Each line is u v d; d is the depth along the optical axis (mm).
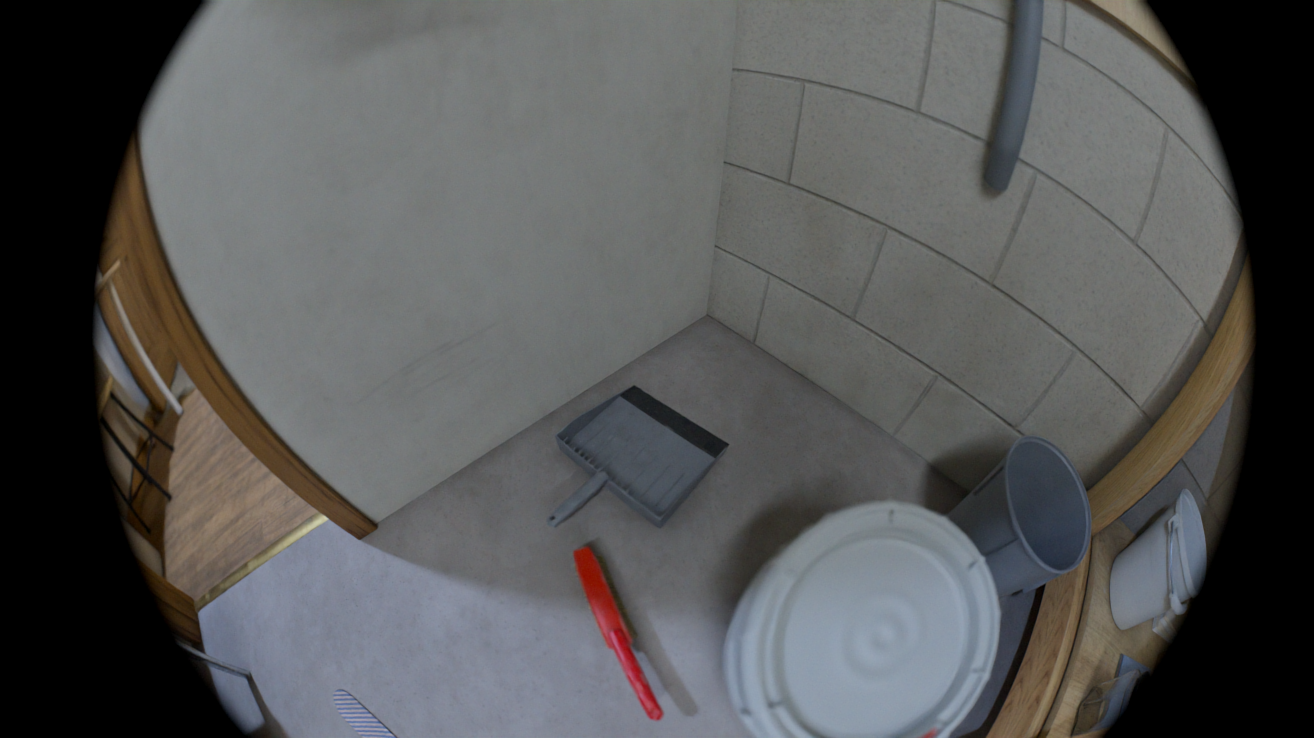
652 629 435
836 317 693
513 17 287
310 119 188
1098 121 167
